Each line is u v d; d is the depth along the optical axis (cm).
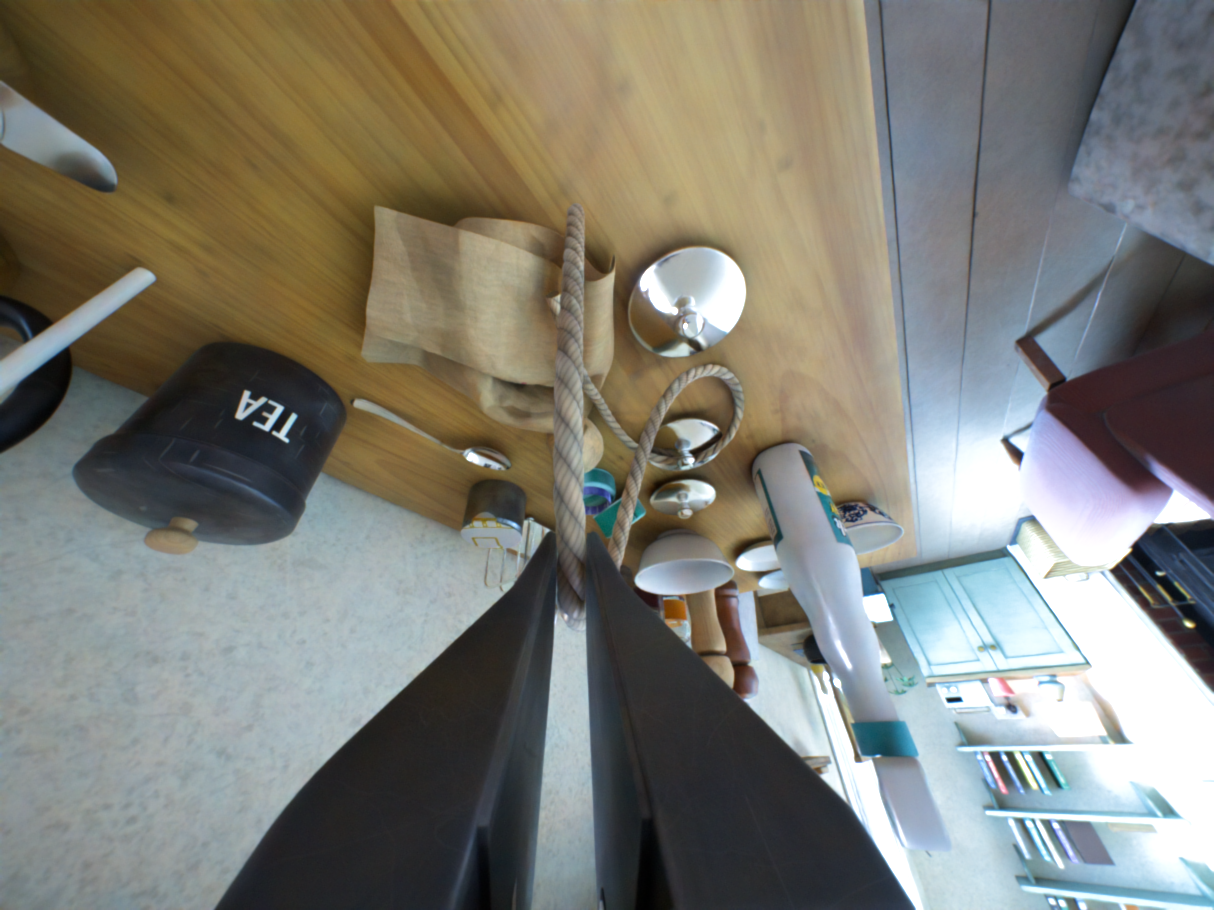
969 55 74.7
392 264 18.0
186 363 23.6
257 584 31.9
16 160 17.1
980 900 230.2
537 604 7.0
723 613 60.6
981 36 72.7
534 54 14.8
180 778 25.2
